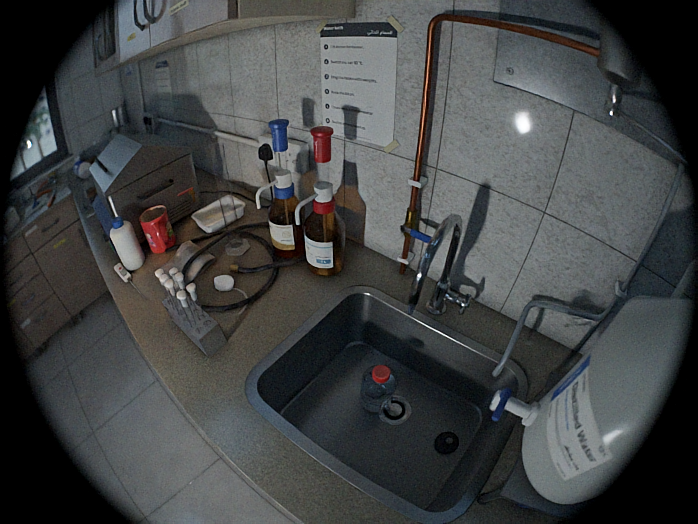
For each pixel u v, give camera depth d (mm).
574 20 290
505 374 613
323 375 813
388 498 404
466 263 728
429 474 590
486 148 552
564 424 266
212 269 830
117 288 749
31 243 1122
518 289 663
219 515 902
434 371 766
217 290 771
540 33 288
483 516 356
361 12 530
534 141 480
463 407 729
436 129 599
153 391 1355
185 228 979
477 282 733
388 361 851
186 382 561
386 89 613
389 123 658
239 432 493
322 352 782
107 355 1469
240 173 1149
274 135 672
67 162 1541
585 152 420
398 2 472
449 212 687
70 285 1475
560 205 505
